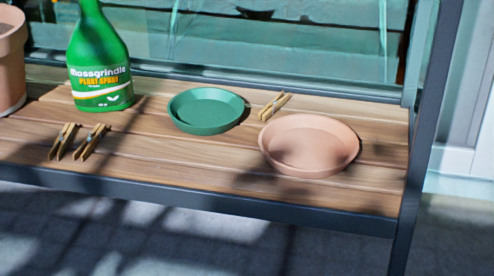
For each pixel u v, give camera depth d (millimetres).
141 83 903
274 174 727
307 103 858
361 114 835
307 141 774
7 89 805
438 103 563
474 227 884
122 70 807
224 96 851
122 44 799
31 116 829
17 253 840
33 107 848
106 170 732
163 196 705
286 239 863
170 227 883
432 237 867
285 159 743
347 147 761
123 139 785
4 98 809
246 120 822
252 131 801
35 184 740
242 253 841
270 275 808
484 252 843
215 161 747
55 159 750
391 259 685
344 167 725
